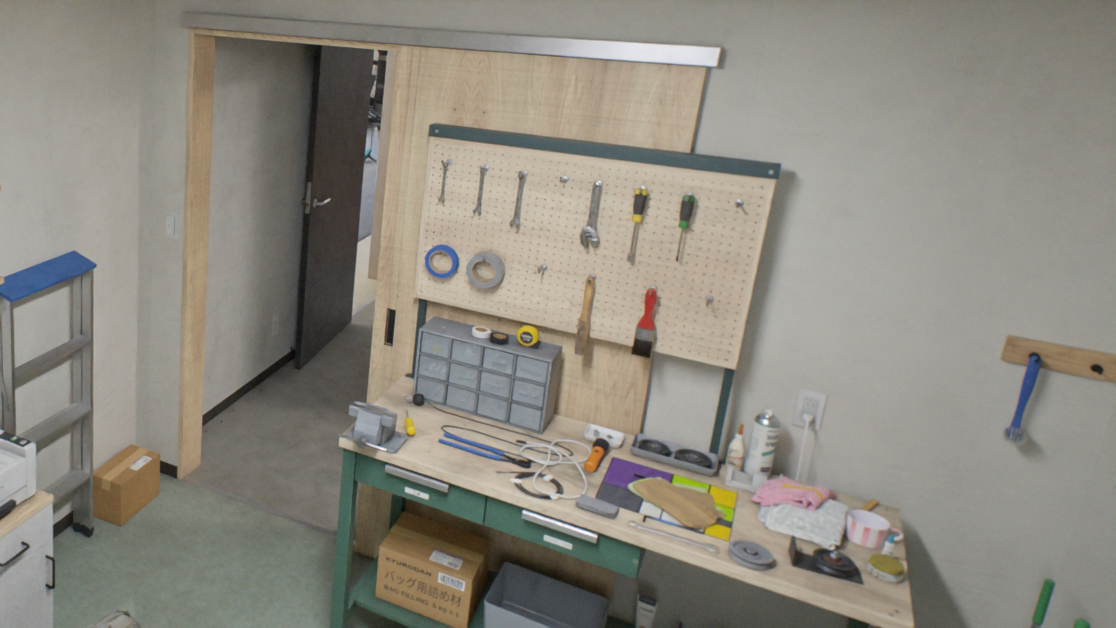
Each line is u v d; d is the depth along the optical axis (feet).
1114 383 8.454
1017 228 8.549
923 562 9.508
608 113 9.899
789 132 9.255
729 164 9.174
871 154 8.964
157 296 13.889
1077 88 8.146
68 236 12.064
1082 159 8.229
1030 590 9.112
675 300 9.725
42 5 10.914
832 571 8.191
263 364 17.713
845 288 9.309
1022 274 8.604
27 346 11.771
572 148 9.884
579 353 10.208
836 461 9.692
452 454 9.858
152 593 11.946
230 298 16.119
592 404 10.672
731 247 9.351
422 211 10.937
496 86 10.434
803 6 8.979
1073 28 8.077
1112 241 8.249
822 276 9.384
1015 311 8.688
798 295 9.525
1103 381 8.489
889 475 9.483
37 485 12.467
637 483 9.255
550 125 10.227
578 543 9.042
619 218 10.073
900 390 9.271
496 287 10.676
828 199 9.215
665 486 9.373
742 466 9.784
